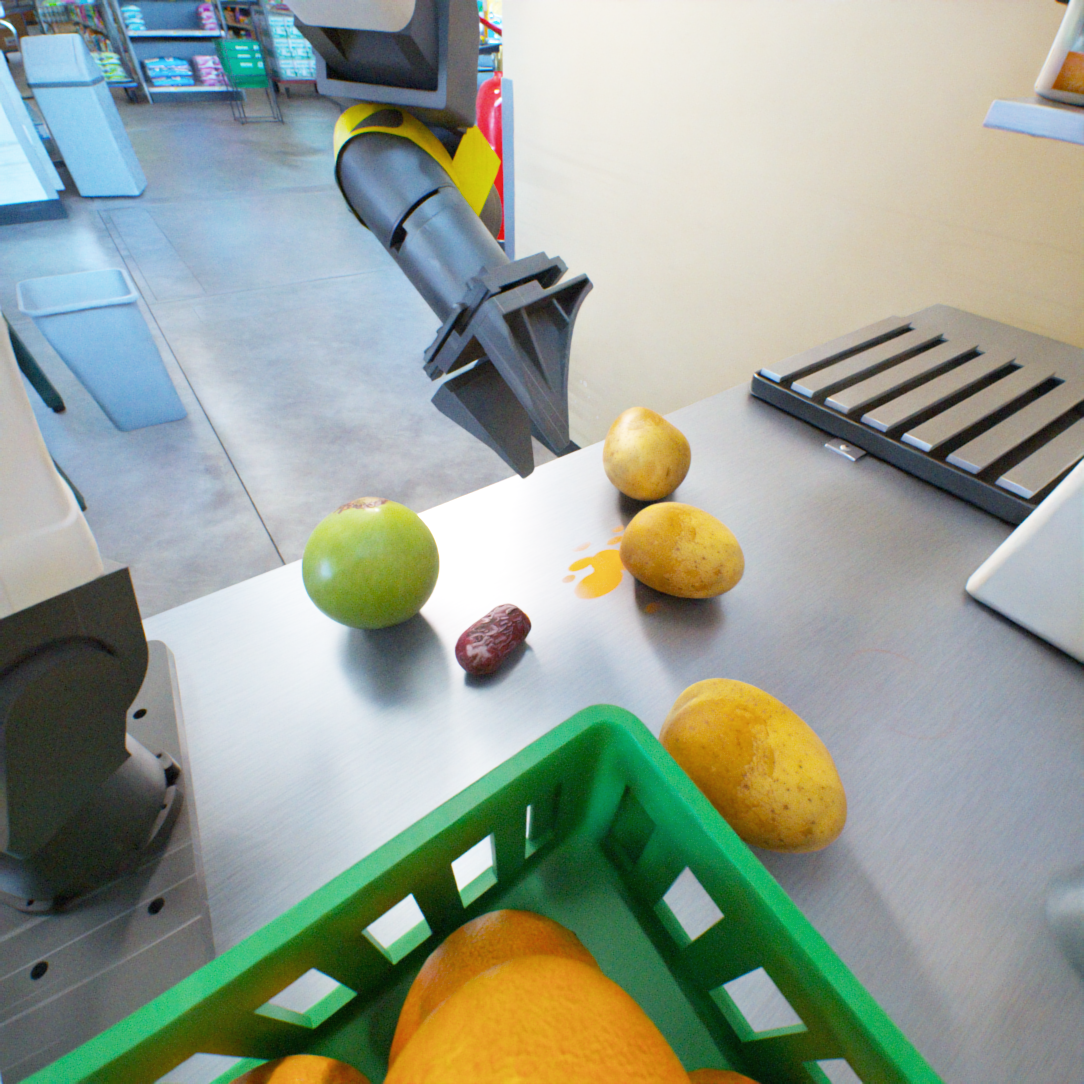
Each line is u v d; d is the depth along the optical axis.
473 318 0.281
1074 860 0.263
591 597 0.365
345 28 0.275
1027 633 0.359
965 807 0.278
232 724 0.295
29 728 0.170
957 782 0.287
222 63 5.727
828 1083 0.160
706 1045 0.208
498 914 0.190
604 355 1.433
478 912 0.232
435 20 0.268
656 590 0.372
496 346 0.283
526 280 0.341
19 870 0.201
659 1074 0.107
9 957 0.215
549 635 0.341
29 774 0.175
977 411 0.503
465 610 0.354
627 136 1.118
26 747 0.171
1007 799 0.282
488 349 0.287
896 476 0.479
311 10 0.256
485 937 0.177
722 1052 0.207
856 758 0.293
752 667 0.330
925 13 0.690
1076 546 0.317
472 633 0.308
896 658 0.340
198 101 6.914
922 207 0.770
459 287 0.306
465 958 0.172
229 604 0.352
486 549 0.396
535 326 0.315
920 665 0.337
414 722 0.297
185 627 0.339
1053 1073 0.207
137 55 6.685
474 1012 0.113
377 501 0.305
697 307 1.131
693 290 1.124
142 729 0.281
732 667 0.330
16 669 0.170
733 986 0.224
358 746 0.287
